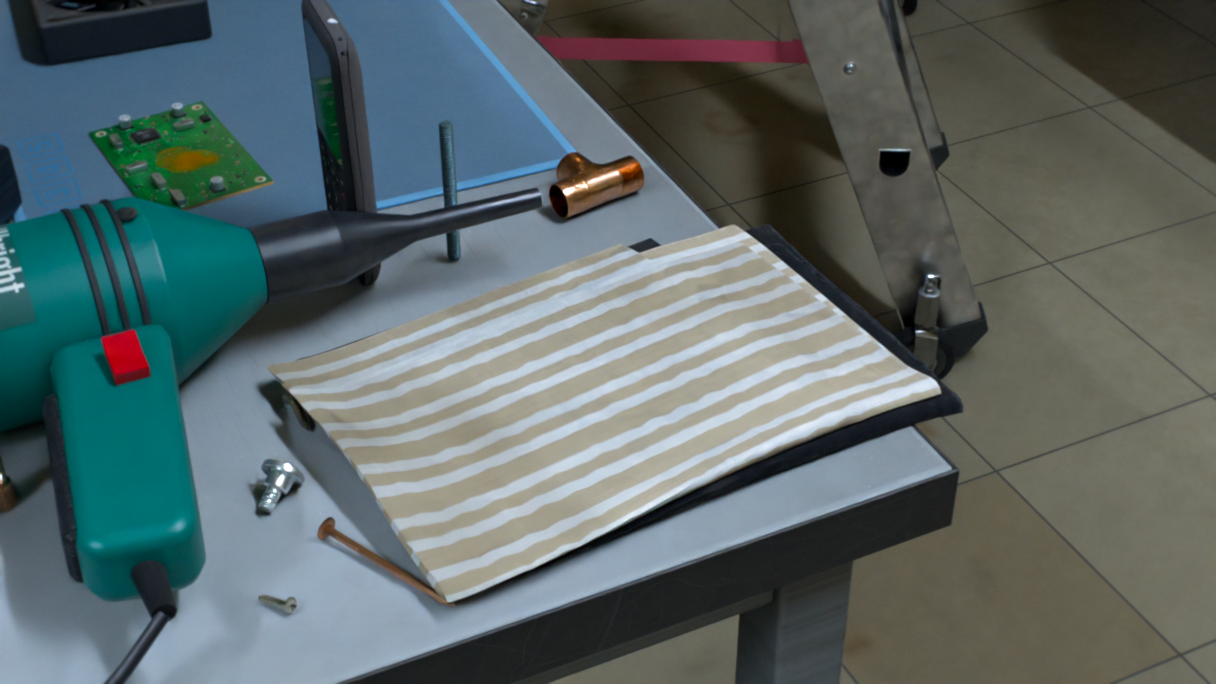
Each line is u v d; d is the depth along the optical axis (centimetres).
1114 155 243.1
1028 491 187.3
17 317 66.3
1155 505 185.4
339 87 72.3
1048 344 208.2
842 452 69.8
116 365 65.0
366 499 67.7
